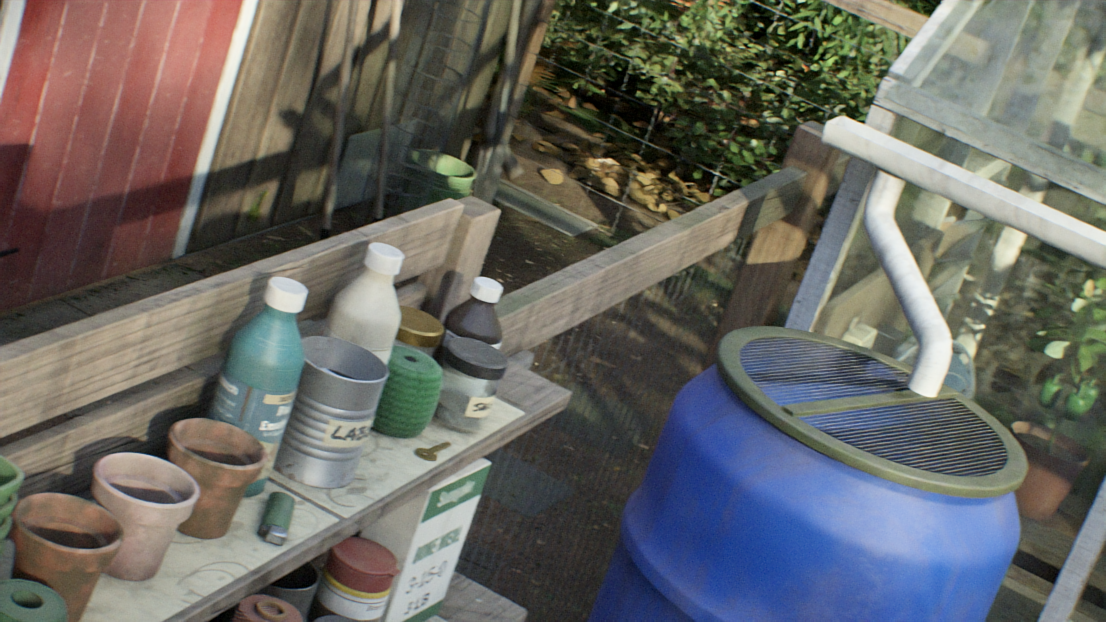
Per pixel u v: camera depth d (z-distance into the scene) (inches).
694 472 122.05
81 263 231.81
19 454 64.67
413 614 89.26
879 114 138.13
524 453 235.03
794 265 168.65
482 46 307.23
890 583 118.24
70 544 62.78
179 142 239.76
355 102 278.45
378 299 77.44
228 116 248.37
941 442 135.70
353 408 74.59
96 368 65.86
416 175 276.64
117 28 217.87
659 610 123.66
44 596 58.96
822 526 117.46
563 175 318.40
